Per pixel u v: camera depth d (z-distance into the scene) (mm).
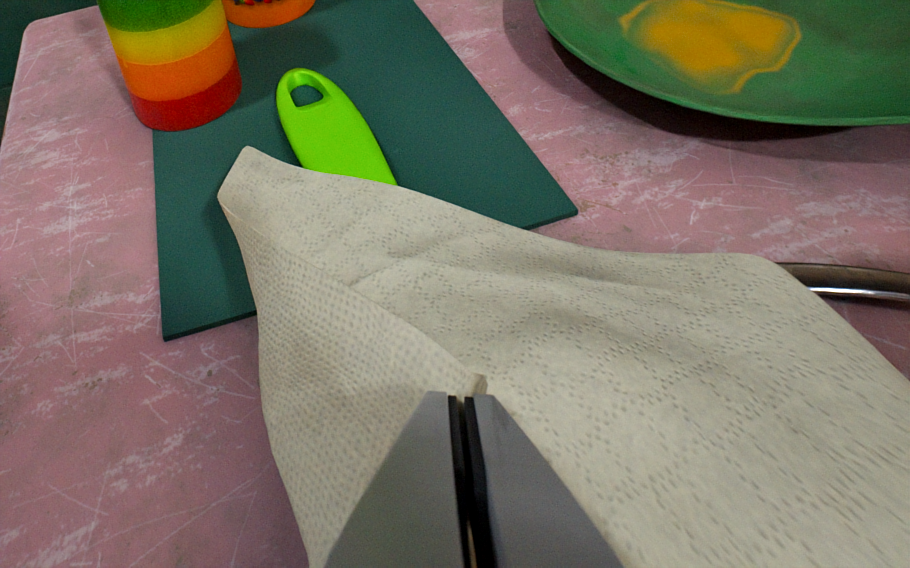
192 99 325
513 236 237
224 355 231
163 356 234
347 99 316
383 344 156
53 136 348
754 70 312
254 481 195
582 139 296
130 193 305
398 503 92
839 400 175
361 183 259
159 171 310
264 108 339
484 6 399
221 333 238
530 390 167
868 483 162
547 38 363
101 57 408
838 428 169
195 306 246
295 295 178
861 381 181
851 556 152
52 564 189
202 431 209
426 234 235
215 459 202
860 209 248
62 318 252
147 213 293
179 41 308
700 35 340
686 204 258
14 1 906
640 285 211
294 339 175
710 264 218
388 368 154
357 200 252
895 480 164
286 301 181
